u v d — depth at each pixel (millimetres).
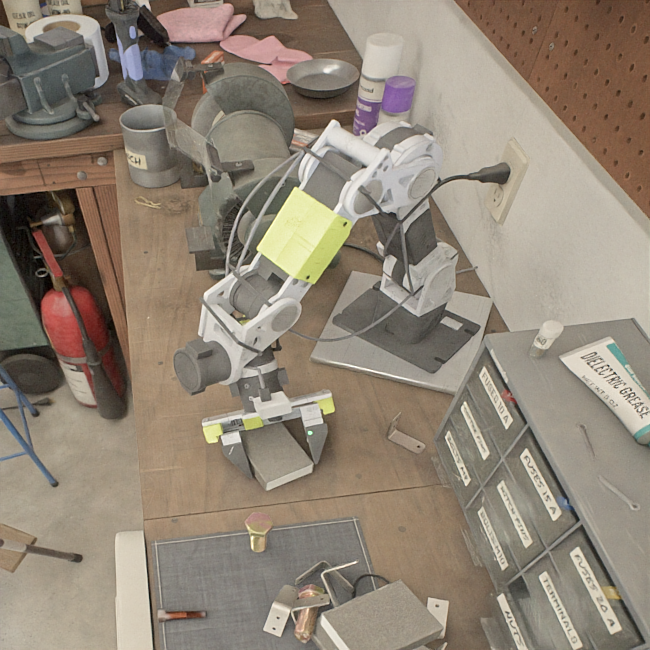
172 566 730
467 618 681
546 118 776
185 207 1135
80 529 1788
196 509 774
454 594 697
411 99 1042
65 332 1711
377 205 599
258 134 892
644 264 651
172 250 1066
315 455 771
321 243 610
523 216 858
